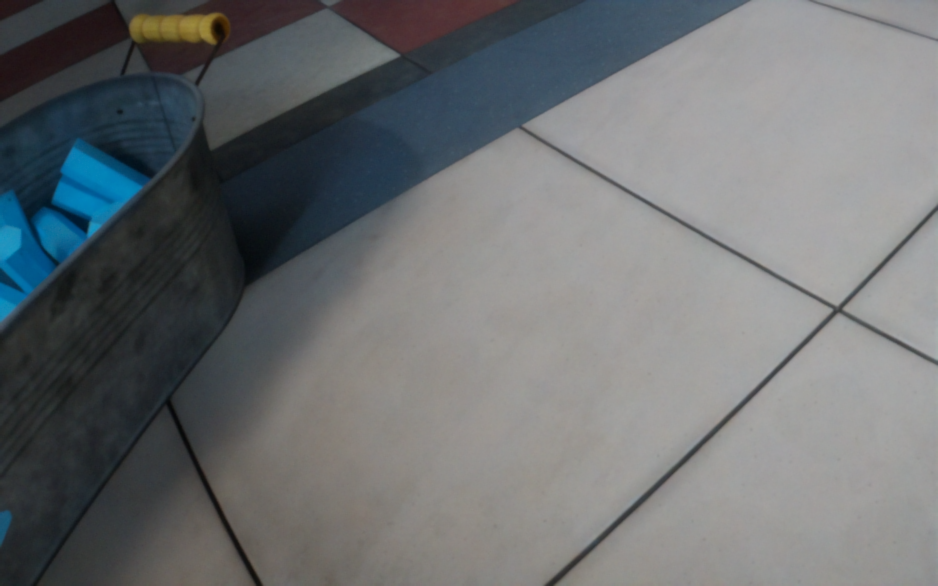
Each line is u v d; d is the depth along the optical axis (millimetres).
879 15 707
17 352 244
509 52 669
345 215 483
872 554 295
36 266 332
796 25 694
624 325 405
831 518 310
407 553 290
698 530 306
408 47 687
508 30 706
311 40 711
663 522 309
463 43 687
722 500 318
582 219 478
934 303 413
